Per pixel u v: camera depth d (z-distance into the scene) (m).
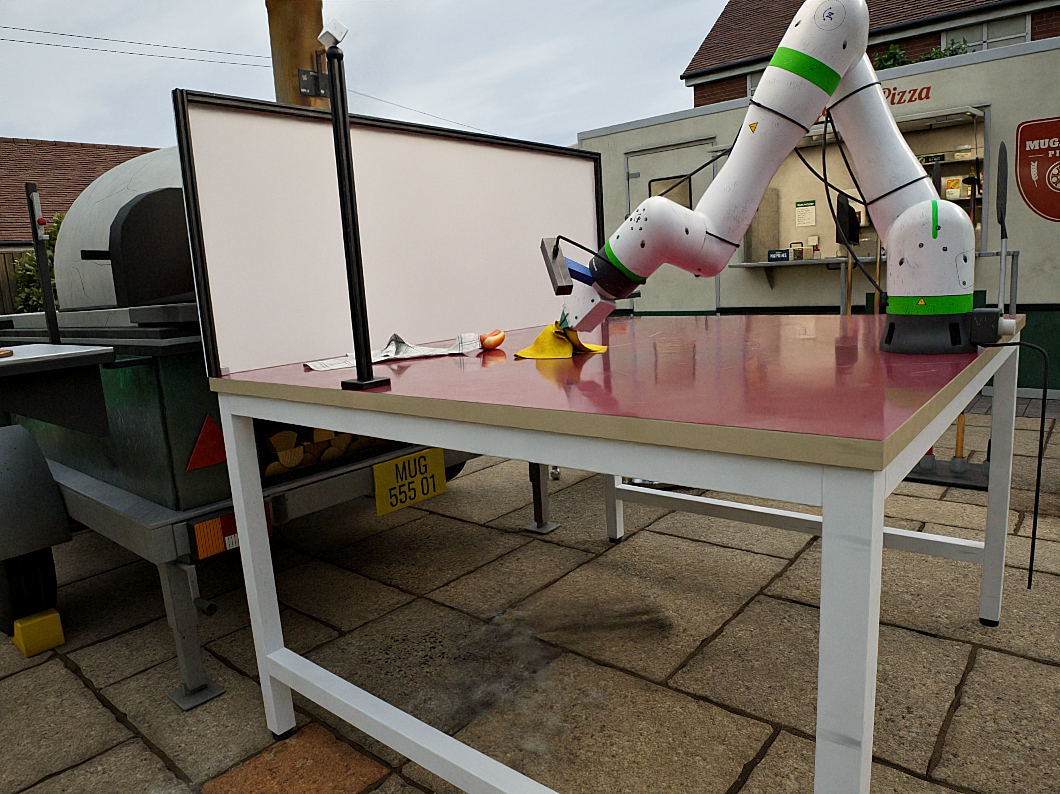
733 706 1.622
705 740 1.510
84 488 1.961
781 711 1.589
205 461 1.722
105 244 2.044
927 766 1.379
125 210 1.522
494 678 1.803
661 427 0.783
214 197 1.447
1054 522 2.548
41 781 1.483
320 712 1.695
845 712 0.711
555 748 1.517
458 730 1.606
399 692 1.764
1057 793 1.266
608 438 0.832
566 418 0.867
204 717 1.695
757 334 1.626
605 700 1.680
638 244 1.241
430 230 1.910
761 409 0.801
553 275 1.263
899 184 1.292
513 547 2.677
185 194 1.395
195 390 1.699
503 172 2.117
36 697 1.808
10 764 1.537
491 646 1.963
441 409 1.011
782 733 1.513
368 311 1.771
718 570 2.359
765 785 1.362
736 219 1.269
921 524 2.639
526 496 3.289
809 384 0.940
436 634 2.049
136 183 2.080
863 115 1.304
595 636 1.984
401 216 1.830
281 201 1.565
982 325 1.130
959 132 6.462
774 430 0.701
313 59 2.152
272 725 1.590
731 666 1.787
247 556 1.514
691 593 2.206
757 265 5.444
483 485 3.506
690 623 2.020
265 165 1.529
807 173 7.430
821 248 7.475
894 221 1.213
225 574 2.574
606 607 2.152
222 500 1.770
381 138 1.764
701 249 1.269
